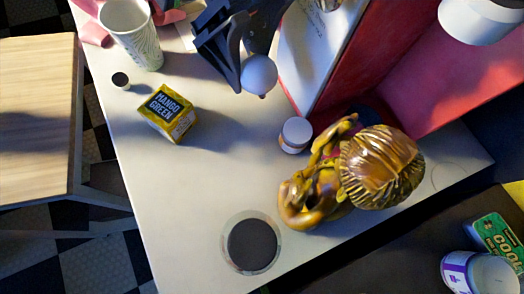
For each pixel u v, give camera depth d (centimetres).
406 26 28.9
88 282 116.2
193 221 39.6
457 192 56.0
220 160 43.1
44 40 52.2
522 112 39.5
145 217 39.4
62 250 120.0
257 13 30.0
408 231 43.0
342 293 39.2
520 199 44.8
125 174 41.5
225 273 37.4
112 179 107.3
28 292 113.9
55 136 45.6
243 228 19.0
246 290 36.8
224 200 40.9
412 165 15.6
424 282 40.3
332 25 26.5
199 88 47.5
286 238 39.5
